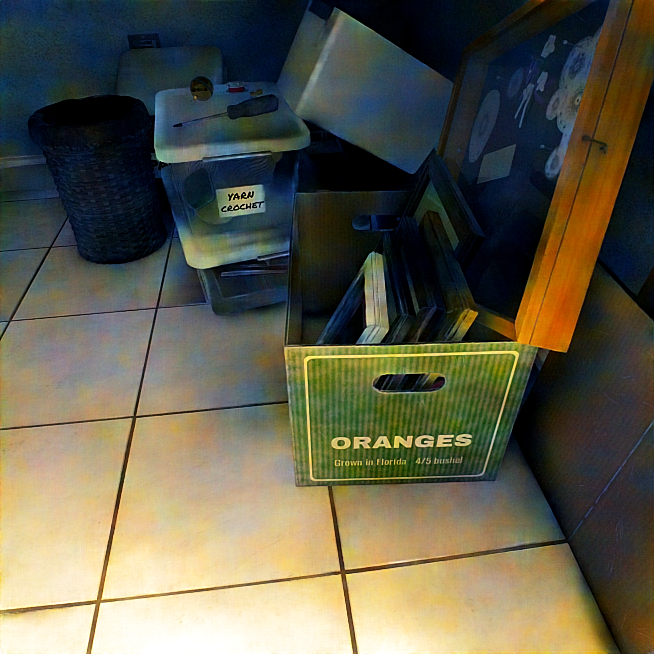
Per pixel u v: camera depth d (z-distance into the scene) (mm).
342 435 704
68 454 828
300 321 1001
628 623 580
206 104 1109
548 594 649
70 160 1106
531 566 677
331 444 716
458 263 681
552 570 673
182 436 855
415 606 641
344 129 1029
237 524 731
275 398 919
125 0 1363
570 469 699
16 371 980
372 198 938
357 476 763
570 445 700
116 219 1206
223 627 625
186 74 1393
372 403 666
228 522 734
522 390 658
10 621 628
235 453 828
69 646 607
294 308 784
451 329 617
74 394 931
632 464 583
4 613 638
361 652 601
